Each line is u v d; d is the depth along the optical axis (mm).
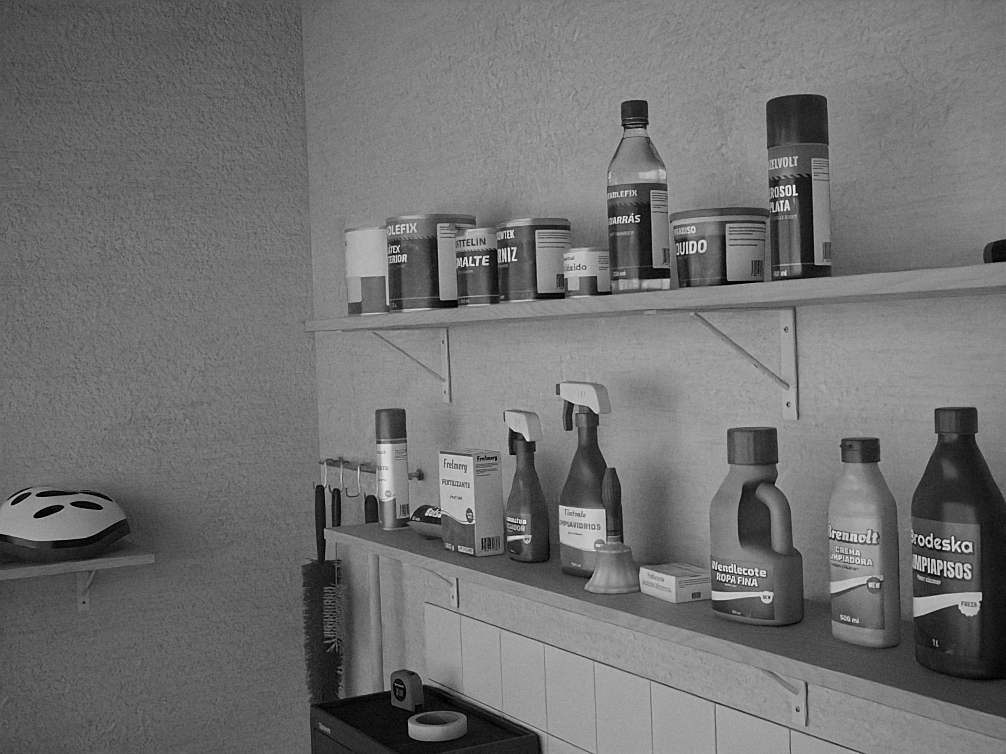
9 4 2727
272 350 3007
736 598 1527
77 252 2798
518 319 1895
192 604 2924
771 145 1431
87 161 2806
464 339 2419
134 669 2864
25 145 2745
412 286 2155
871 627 1382
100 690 2830
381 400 2751
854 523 1391
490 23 2281
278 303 3013
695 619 1559
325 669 2890
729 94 1742
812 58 1605
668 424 1892
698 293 1427
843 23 1557
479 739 2245
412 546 2198
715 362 1794
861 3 1531
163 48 2881
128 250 2849
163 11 2880
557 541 2171
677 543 1887
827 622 1517
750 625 1516
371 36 2708
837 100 1572
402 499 2400
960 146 1417
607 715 2057
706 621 1546
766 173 1687
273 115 3003
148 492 2875
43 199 2763
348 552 2945
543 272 1882
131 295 2853
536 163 2172
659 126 1877
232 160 2958
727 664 1802
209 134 2932
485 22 2296
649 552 1948
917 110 1466
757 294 1344
